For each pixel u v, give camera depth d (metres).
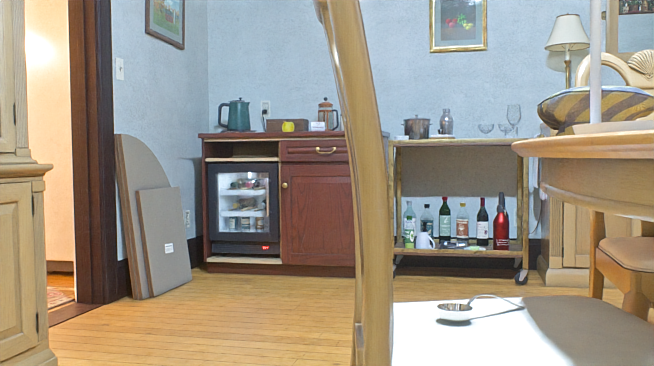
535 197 3.798
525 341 0.818
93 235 3.013
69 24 2.984
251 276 3.703
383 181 0.649
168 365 2.135
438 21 3.864
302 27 4.083
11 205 1.834
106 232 3.022
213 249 3.823
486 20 3.789
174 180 3.764
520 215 3.746
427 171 3.942
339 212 3.551
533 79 3.765
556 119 1.348
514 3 3.767
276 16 4.120
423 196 3.956
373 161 0.643
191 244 3.953
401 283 3.458
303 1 4.072
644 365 0.715
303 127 3.898
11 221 1.824
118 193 3.158
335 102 4.058
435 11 3.865
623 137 0.607
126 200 3.103
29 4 3.693
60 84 3.671
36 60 3.701
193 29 4.020
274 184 3.673
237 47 4.195
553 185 1.022
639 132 0.585
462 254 3.440
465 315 0.891
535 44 3.751
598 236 1.876
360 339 0.866
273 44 4.135
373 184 0.647
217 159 3.741
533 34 3.751
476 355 0.758
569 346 0.793
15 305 1.840
